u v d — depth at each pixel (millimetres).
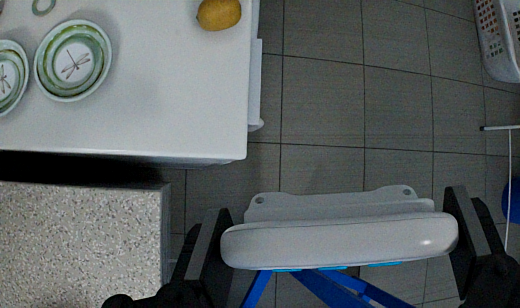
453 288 1452
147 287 401
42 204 381
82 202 391
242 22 447
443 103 1474
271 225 109
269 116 1323
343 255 104
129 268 398
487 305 84
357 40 1406
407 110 1435
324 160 1355
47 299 374
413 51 1457
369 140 1394
